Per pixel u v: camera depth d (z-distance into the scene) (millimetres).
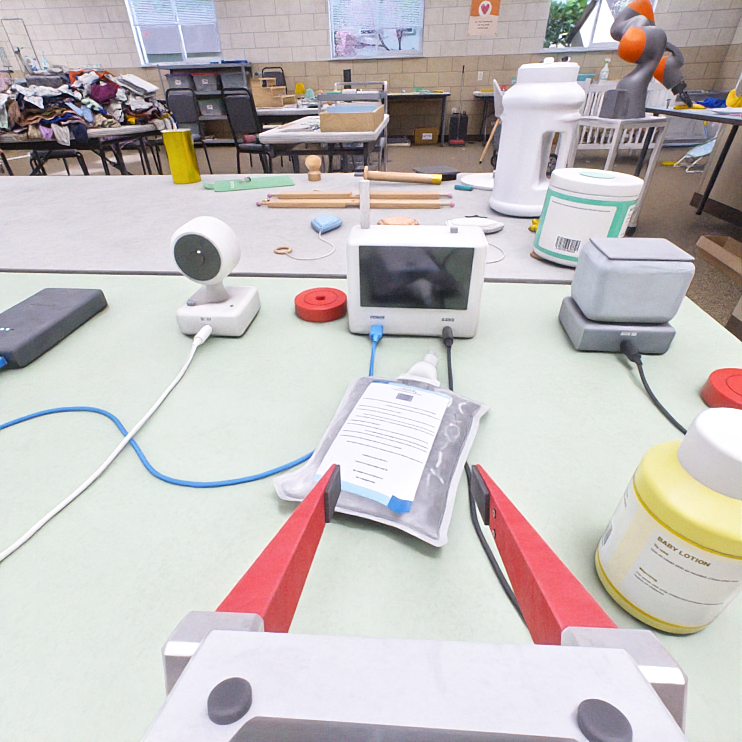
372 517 247
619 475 284
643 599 198
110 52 7299
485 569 233
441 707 58
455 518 261
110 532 258
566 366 391
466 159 5815
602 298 378
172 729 56
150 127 2972
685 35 6326
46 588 230
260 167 5689
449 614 214
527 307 491
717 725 176
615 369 385
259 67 7167
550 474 287
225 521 263
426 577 230
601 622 90
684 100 2761
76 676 196
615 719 54
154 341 448
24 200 1030
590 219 539
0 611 221
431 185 1044
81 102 2670
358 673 64
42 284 587
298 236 731
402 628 209
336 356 415
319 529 158
